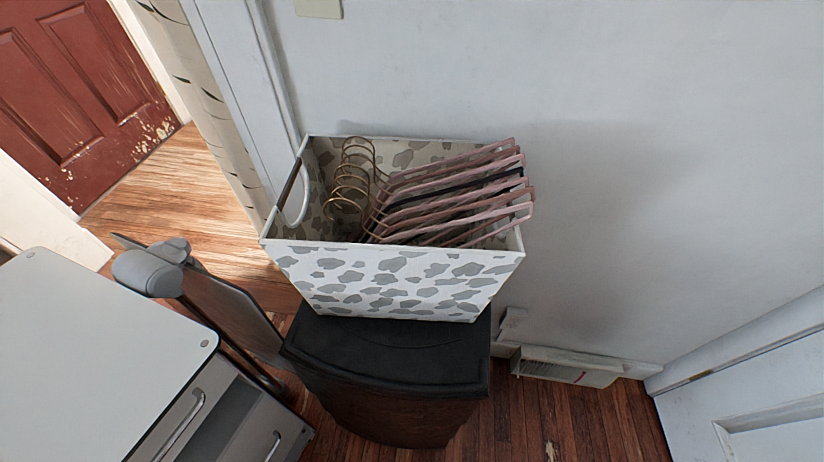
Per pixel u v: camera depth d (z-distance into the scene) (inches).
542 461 43.64
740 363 36.30
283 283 60.30
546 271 33.99
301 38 19.73
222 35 19.42
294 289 59.37
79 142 67.85
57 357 18.04
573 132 21.72
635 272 31.93
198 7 18.62
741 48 16.87
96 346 18.47
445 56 19.27
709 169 22.33
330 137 22.77
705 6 15.81
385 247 16.37
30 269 21.63
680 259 29.56
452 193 25.86
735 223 25.52
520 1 16.71
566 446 44.82
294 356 22.64
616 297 35.69
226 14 18.48
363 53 19.85
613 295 35.49
